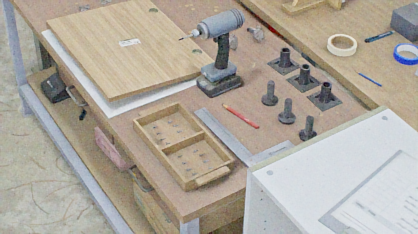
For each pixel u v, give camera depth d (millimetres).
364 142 1821
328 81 2228
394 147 1808
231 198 1973
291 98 2262
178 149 2072
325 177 1728
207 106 2230
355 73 2394
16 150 3223
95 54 2341
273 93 2221
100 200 2763
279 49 2457
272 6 2697
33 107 3173
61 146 2986
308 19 2634
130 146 2093
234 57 2420
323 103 2230
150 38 2443
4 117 3391
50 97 3149
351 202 1663
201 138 2100
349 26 2604
